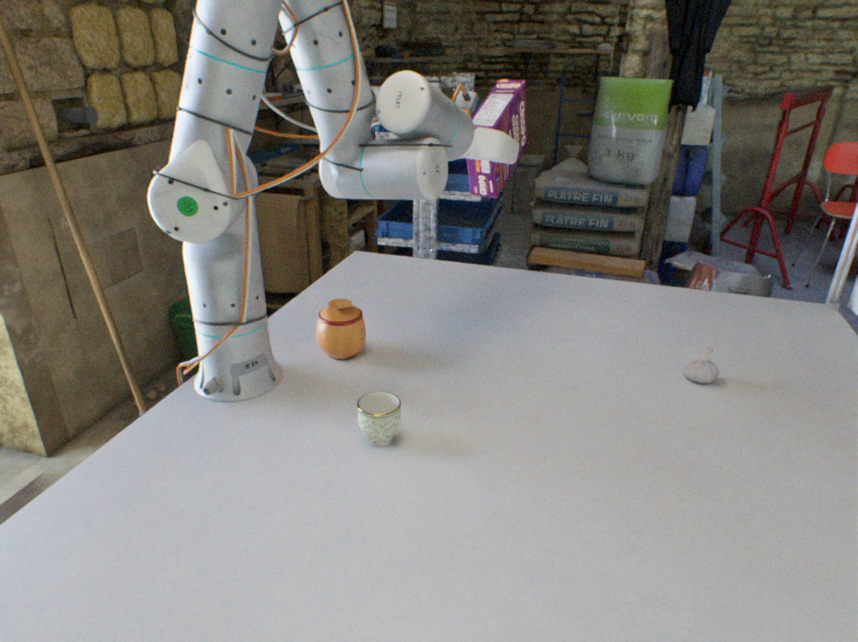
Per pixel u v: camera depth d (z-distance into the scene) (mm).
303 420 1016
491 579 722
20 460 2047
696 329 1364
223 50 787
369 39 4402
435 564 741
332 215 3086
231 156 840
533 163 4909
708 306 1485
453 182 2052
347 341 1173
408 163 952
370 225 3480
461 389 1114
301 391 1099
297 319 1379
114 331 1979
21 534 775
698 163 3308
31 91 1880
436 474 895
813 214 4532
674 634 658
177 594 695
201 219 871
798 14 4466
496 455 938
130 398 2409
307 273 2830
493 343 1285
